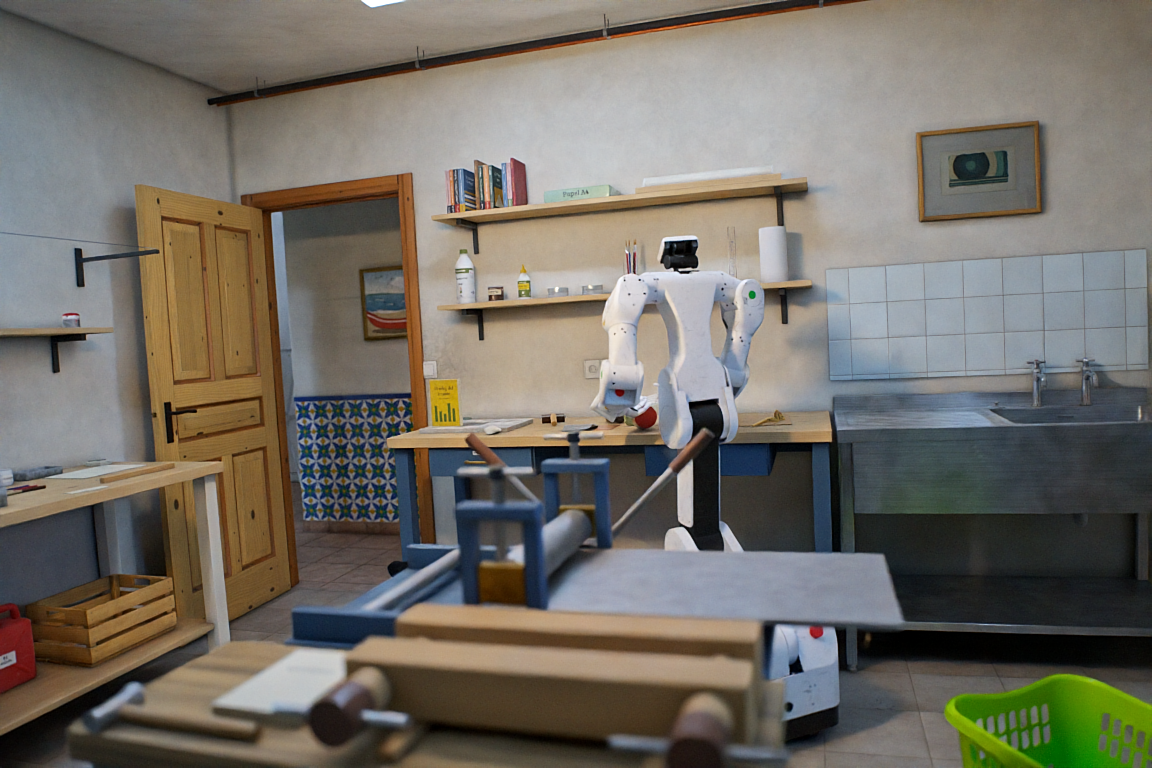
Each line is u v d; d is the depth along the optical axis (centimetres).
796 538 350.4
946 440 272.4
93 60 336.0
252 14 320.3
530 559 137.2
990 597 300.6
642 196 336.7
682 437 255.5
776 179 320.9
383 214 531.2
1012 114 313.9
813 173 337.4
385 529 546.7
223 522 379.4
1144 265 303.7
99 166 338.5
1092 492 260.9
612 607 140.9
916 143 323.3
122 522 344.5
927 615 287.0
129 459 349.7
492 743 104.9
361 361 543.8
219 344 380.0
